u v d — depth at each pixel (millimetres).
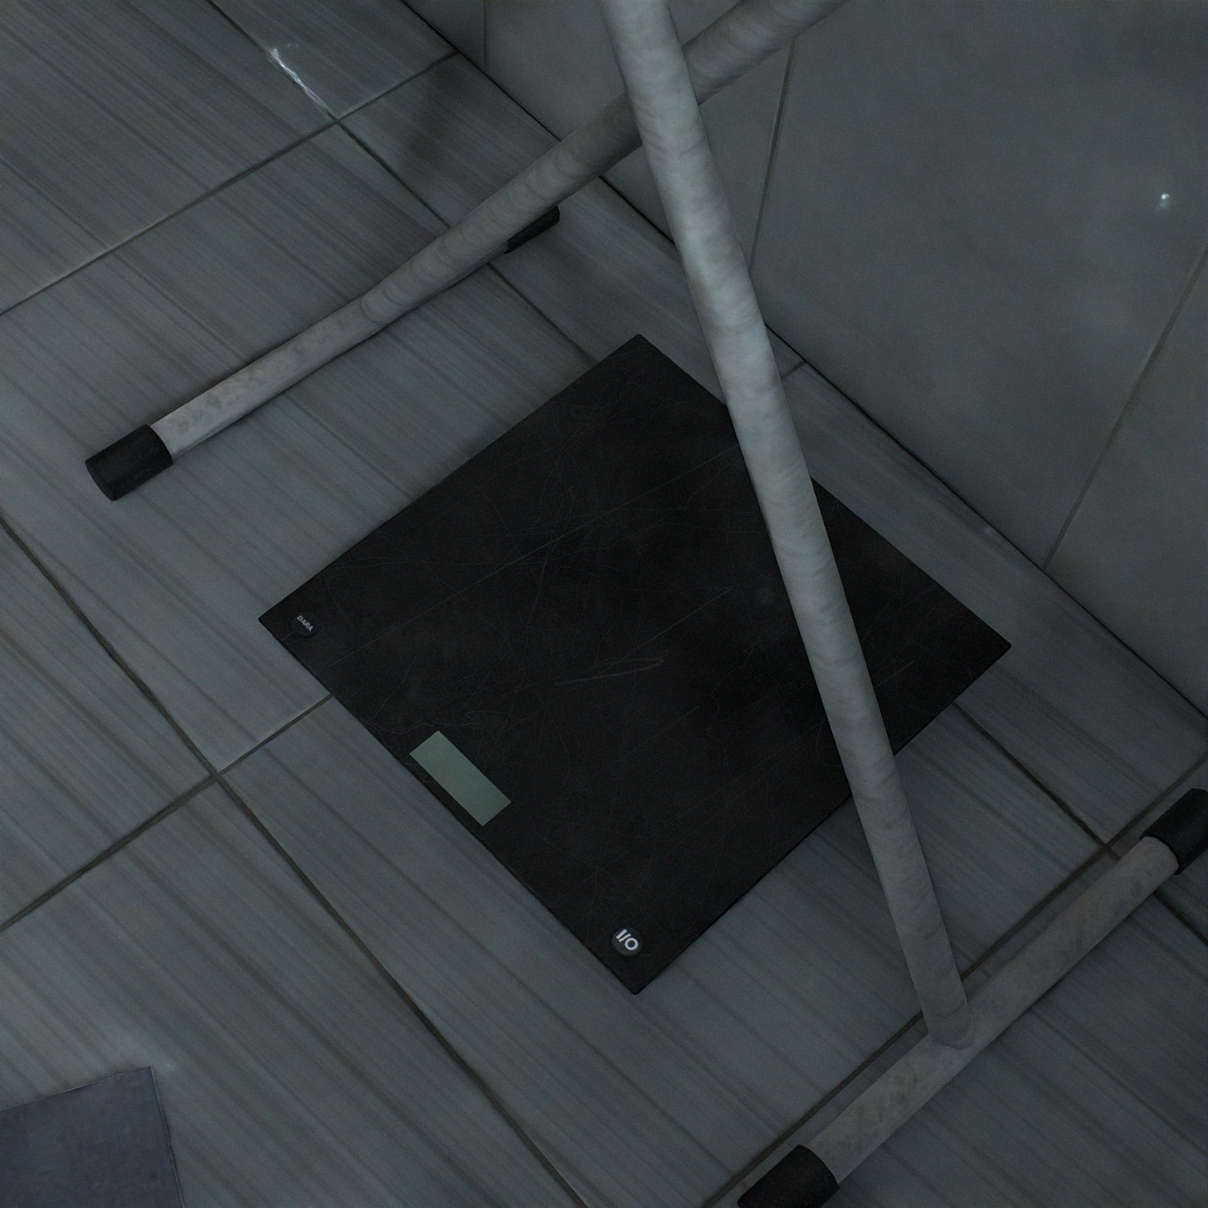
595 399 1095
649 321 1155
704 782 979
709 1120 917
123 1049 921
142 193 1186
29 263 1154
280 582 1053
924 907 858
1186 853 971
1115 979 962
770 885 978
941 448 1087
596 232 1187
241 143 1210
